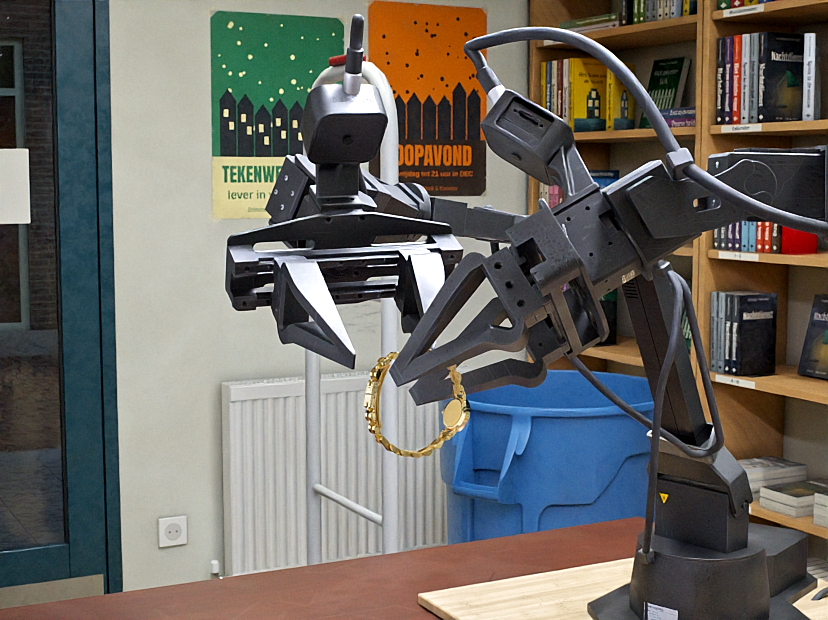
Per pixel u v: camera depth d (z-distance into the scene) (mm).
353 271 834
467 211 989
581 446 3015
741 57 3289
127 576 3653
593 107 3986
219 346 3724
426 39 3953
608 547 1552
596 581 1382
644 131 3630
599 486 3037
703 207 720
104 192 3520
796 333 3551
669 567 1200
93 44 3475
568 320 693
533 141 705
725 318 3389
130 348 3599
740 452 3541
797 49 3253
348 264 804
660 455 1234
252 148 3716
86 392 3552
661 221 669
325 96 780
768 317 3392
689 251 3485
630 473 3091
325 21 3789
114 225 3546
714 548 1212
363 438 3863
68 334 3514
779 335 3572
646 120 3961
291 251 797
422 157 3984
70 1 3435
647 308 1160
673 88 3879
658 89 3942
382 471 2336
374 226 822
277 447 3738
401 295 816
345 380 3816
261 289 801
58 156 3458
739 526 1211
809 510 3215
